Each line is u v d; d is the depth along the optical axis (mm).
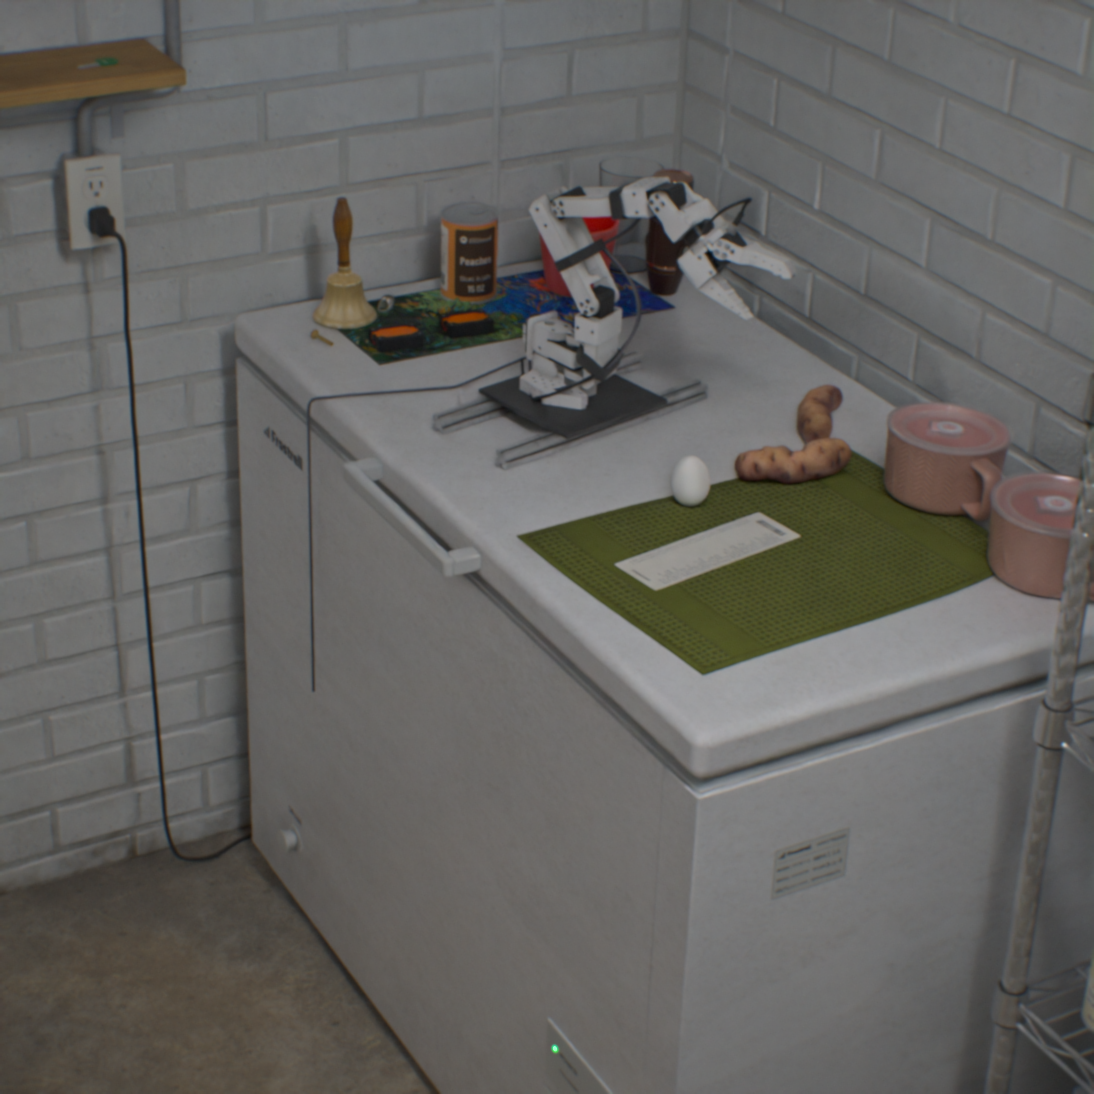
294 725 3134
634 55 3218
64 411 3020
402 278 3187
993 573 2444
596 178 3275
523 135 3185
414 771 2791
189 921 3265
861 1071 2488
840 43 2942
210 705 3335
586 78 3196
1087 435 2102
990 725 2349
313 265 3109
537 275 3145
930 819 2365
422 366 2873
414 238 3170
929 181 2833
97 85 2702
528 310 3037
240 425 3077
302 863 3222
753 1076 2402
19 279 2911
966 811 2388
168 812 3379
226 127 2962
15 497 3038
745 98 3146
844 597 2390
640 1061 2411
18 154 2840
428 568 2629
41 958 3184
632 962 2379
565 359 2717
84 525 3107
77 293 2961
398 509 2568
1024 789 2420
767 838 2256
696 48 3227
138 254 2977
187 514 3179
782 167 3104
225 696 3341
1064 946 2572
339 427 2765
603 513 2538
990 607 2386
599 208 2596
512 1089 2728
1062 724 2229
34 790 3249
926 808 2355
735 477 2630
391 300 3021
